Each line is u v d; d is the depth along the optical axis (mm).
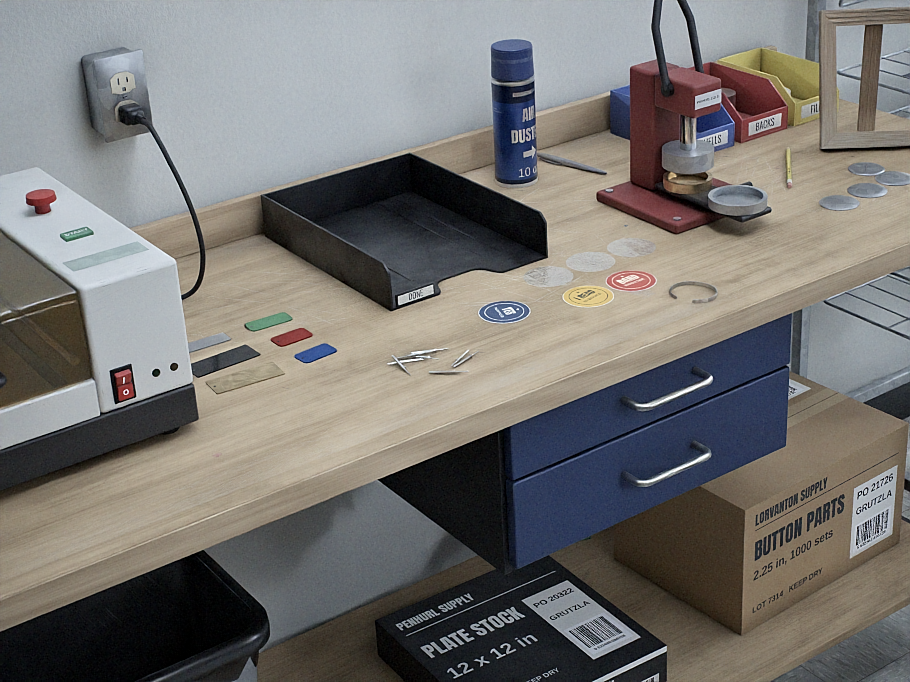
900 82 3150
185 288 2217
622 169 2538
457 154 2542
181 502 1717
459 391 1906
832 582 2724
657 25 2269
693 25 2304
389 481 2220
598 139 2668
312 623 2739
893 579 2722
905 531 2848
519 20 2558
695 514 2600
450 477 2070
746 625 2604
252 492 1727
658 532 2694
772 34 2899
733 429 2164
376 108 2457
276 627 2695
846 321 3308
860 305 3317
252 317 2121
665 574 2716
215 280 2236
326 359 2000
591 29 2651
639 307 2085
